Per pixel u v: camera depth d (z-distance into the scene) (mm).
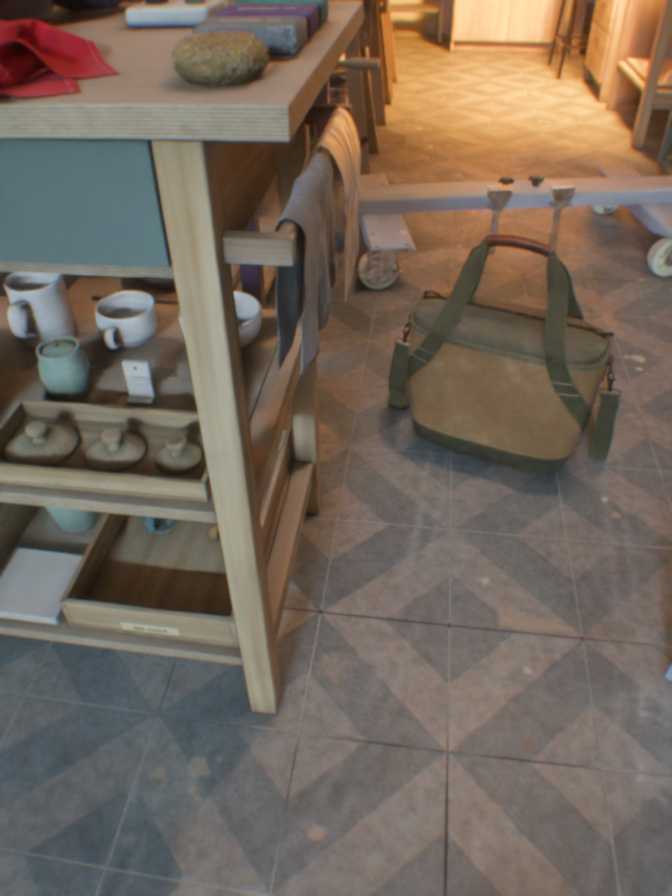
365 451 1487
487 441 1415
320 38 636
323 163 706
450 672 1077
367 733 1003
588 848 873
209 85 494
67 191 534
